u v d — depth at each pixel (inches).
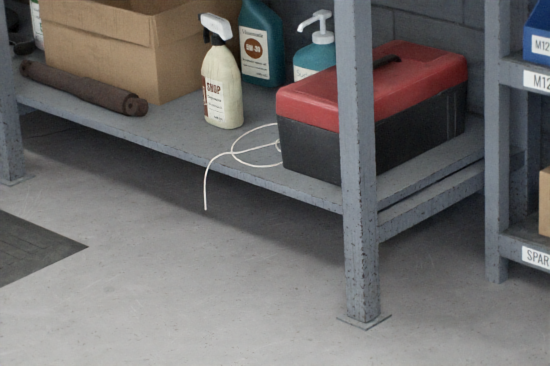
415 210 131.47
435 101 137.76
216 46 144.06
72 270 142.05
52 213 152.97
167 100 152.99
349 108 123.15
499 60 127.19
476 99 147.61
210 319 132.62
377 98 132.31
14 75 162.14
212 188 156.01
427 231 144.95
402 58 139.73
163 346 129.10
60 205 154.50
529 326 128.71
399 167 136.45
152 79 151.75
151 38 149.85
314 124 132.75
